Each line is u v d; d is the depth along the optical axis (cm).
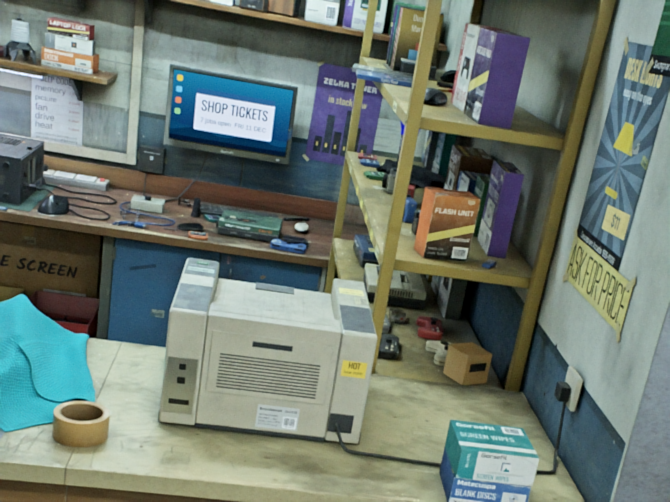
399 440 209.8
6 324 210.5
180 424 199.7
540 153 263.0
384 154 454.7
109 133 442.0
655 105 190.5
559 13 264.1
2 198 390.6
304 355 195.0
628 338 187.9
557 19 265.1
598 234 210.8
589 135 226.0
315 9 411.4
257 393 197.1
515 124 243.6
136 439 190.7
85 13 424.4
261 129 428.3
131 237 388.4
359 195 309.0
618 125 208.3
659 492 185.7
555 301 233.7
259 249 394.8
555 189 233.6
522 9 304.3
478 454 183.3
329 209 459.3
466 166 300.7
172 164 448.8
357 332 195.6
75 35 409.4
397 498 185.9
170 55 432.5
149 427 196.3
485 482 185.6
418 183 334.5
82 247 438.6
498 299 285.6
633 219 193.4
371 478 191.6
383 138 452.1
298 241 407.3
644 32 202.2
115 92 436.2
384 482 191.0
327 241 425.0
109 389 209.7
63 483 177.8
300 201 456.8
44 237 435.8
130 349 231.9
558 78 256.4
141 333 405.8
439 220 242.4
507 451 185.1
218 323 191.4
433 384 243.2
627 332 188.7
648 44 199.2
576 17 248.7
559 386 210.3
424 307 322.1
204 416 198.2
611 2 219.8
